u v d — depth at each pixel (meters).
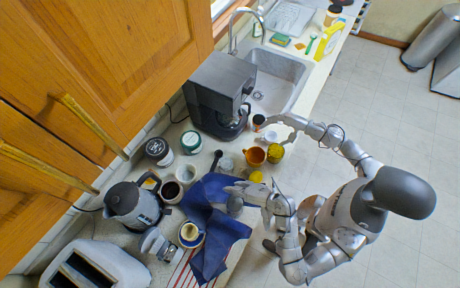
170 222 0.854
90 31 0.265
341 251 0.593
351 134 2.088
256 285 1.495
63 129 0.289
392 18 2.514
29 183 0.281
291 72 1.382
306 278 0.572
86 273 0.626
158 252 0.732
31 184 0.284
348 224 0.638
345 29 1.449
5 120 0.229
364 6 1.665
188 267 0.772
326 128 0.659
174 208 0.881
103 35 0.281
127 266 0.653
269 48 1.362
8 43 0.205
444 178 1.847
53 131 0.278
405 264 1.539
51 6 0.224
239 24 1.321
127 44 0.319
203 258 0.774
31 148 0.264
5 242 0.290
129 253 0.801
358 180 0.717
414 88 2.362
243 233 0.784
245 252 1.600
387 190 0.501
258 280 1.509
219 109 0.826
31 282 0.707
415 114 2.188
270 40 1.395
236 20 1.238
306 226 0.999
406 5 2.370
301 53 1.337
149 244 0.787
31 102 0.242
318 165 1.934
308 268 0.582
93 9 0.257
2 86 0.215
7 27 0.200
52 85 0.253
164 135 1.058
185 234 0.813
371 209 0.610
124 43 0.314
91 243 0.669
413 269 1.523
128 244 0.817
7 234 0.287
